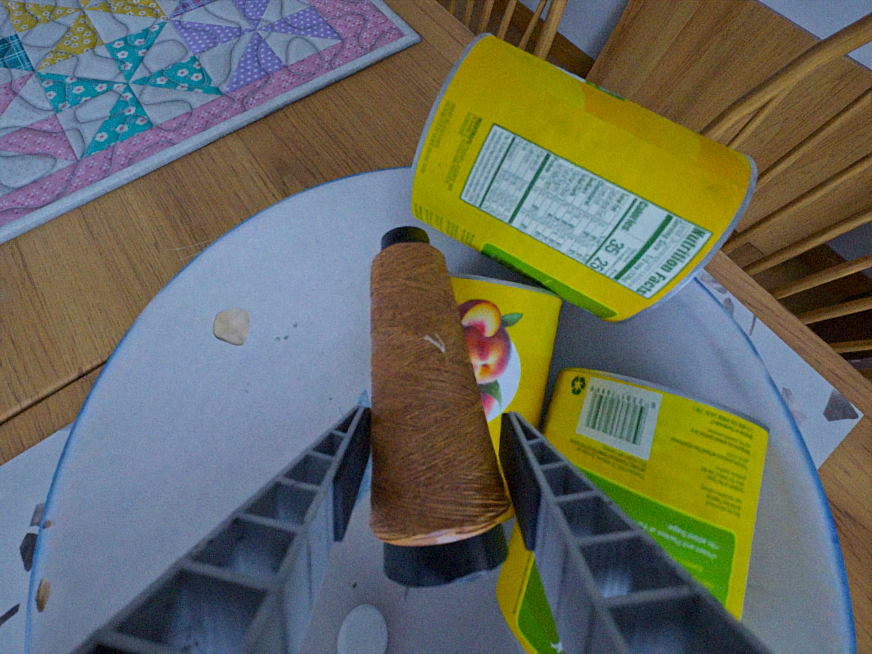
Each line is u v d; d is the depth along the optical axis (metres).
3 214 0.269
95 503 0.129
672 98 1.114
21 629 0.184
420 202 0.127
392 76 0.334
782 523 0.130
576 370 0.134
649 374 0.169
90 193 0.277
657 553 0.052
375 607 0.164
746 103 0.366
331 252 0.184
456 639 0.158
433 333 0.088
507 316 0.126
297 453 0.185
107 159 0.289
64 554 0.120
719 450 0.101
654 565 0.052
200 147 0.300
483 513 0.072
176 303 0.151
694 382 0.157
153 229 0.272
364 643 0.145
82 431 0.130
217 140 0.303
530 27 0.510
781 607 0.123
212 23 0.350
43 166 0.286
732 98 0.998
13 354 0.236
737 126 1.020
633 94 1.198
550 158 0.100
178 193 0.284
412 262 0.100
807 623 0.118
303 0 0.364
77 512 0.125
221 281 0.162
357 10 0.360
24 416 0.223
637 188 0.097
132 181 0.287
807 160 0.939
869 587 0.197
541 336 0.133
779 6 0.861
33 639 0.109
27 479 0.209
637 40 1.111
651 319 0.167
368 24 0.353
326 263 0.185
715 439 0.102
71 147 0.293
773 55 0.893
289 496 0.065
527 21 1.454
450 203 0.119
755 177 0.096
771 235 1.086
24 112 0.306
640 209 0.098
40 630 0.110
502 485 0.083
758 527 0.134
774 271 1.113
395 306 0.094
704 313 0.153
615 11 1.168
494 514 0.073
